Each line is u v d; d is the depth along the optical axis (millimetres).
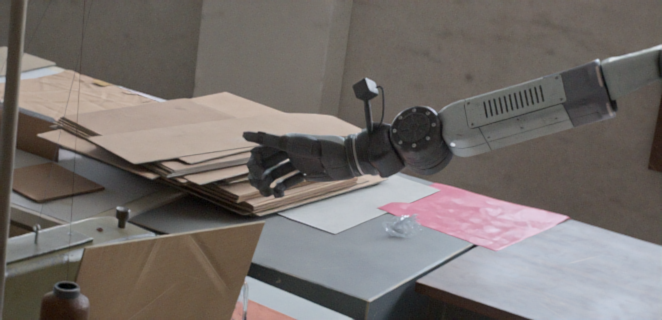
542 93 2417
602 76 2398
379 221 3297
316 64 4674
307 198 3328
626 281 3164
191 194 3309
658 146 4484
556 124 2429
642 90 4499
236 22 4736
